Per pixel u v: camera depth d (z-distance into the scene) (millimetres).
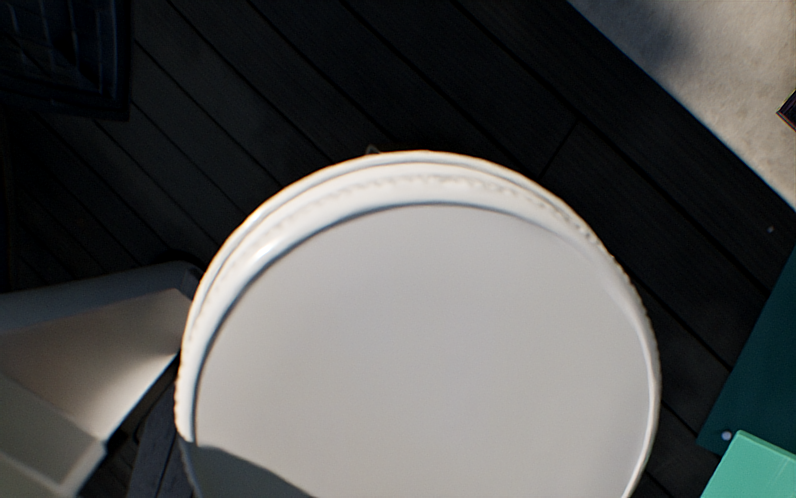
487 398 91
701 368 1265
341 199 74
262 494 92
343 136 1419
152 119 1666
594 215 1236
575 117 1172
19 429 64
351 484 94
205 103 1560
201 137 1613
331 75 1365
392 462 94
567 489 103
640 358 93
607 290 86
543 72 1162
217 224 1718
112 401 79
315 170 1494
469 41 1198
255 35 1410
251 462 89
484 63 1204
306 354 82
